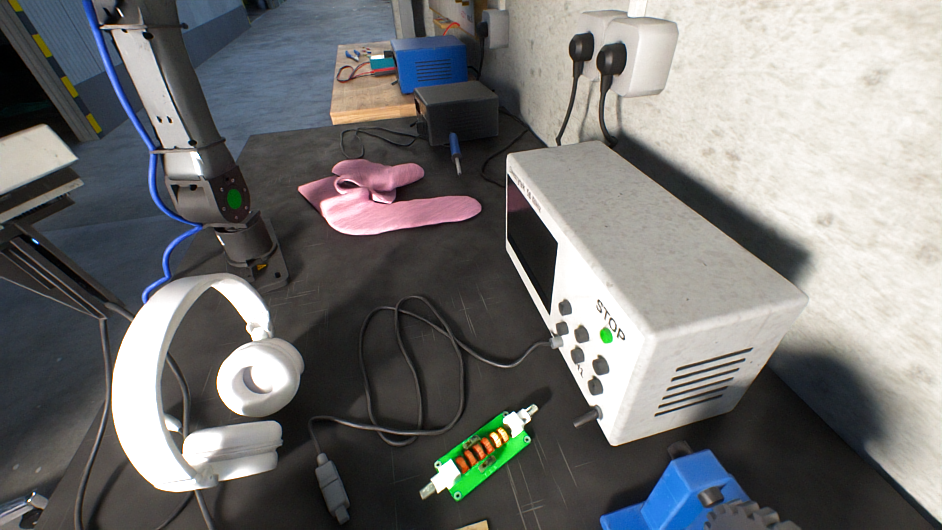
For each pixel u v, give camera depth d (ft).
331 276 1.815
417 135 3.175
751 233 1.388
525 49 3.063
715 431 1.190
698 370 0.966
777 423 1.204
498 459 1.131
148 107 1.403
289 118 12.226
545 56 2.740
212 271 1.871
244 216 1.725
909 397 1.021
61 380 4.780
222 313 1.647
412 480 1.105
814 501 1.036
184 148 1.473
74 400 4.556
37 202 0.873
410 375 1.378
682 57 1.546
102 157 10.200
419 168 2.511
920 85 0.891
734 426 1.200
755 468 1.104
